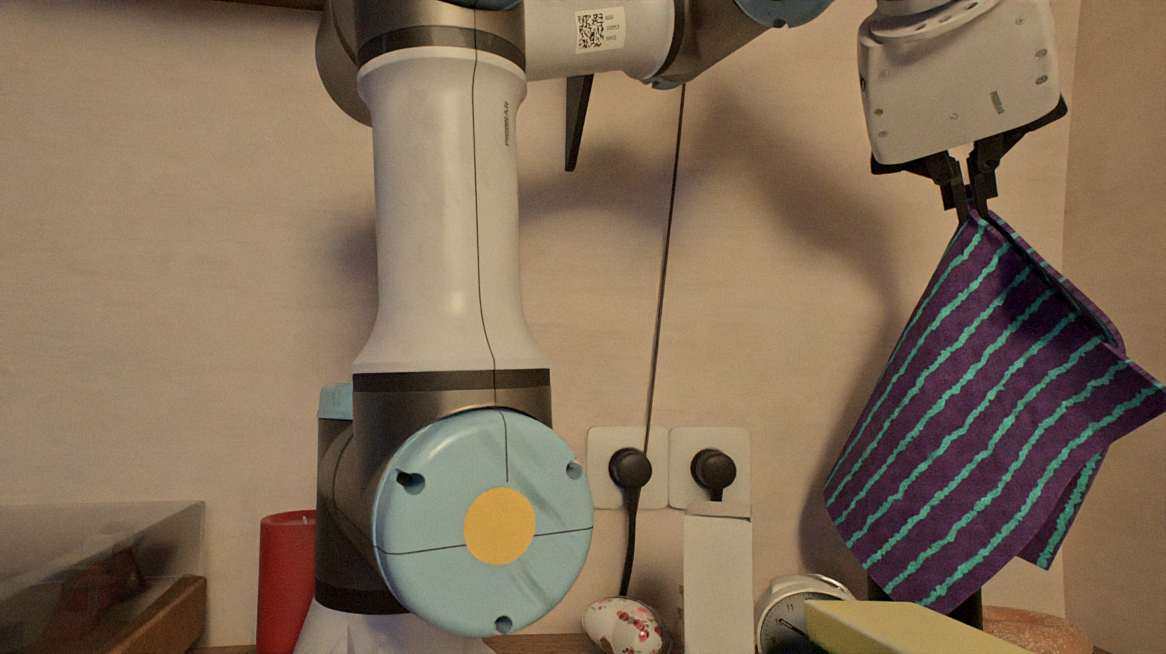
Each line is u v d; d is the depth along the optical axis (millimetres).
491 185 302
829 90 719
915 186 727
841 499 619
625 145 700
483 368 285
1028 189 737
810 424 716
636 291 701
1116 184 692
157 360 659
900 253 725
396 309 302
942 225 729
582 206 696
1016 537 532
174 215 661
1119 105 695
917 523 559
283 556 556
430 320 293
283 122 671
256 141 668
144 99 660
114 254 657
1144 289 664
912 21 473
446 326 292
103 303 656
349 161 676
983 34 466
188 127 663
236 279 666
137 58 660
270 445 668
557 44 429
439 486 269
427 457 268
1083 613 719
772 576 712
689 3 448
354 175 676
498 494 278
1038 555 579
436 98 294
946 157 540
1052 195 739
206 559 663
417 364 284
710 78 708
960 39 470
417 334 292
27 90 652
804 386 716
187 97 663
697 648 477
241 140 667
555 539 287
